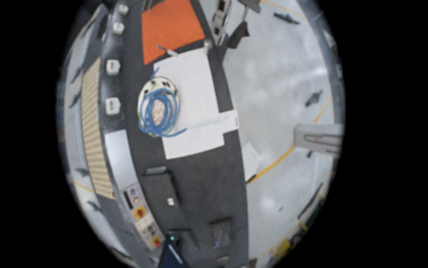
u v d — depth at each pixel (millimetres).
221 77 411
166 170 368
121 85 407
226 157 385
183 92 406
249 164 1326
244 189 370
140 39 433
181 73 412
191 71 413
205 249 329
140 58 422
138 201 324
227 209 361
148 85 370
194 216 358
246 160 1332
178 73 412
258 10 249
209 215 359
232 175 377
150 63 419
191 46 424
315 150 762
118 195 264
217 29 973
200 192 371
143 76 414
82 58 1568
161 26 433
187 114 399
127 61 423
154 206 325
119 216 339
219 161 383
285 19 1542
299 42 1548
